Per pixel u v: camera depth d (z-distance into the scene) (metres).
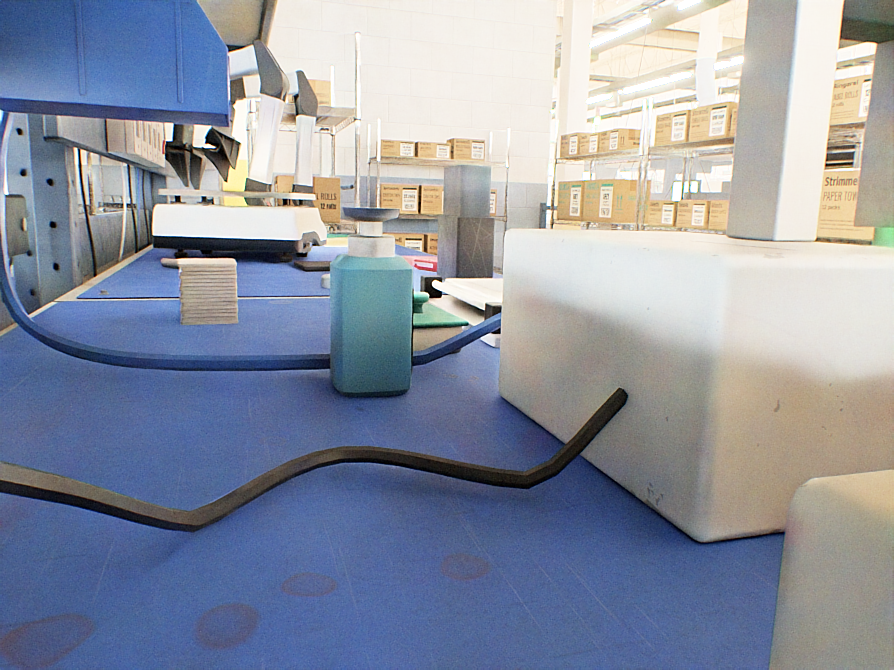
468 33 6.079
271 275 1.177
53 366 0.519
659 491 0.291
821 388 0.272
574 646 0.206
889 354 0.280
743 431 0.264
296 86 2.223
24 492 0.176
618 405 0.312
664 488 0.288
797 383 0.268
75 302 0.824
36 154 0.935
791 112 0.353
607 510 0.300
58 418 0.400
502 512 0.295
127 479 0.317
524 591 0.235
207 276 0.699
